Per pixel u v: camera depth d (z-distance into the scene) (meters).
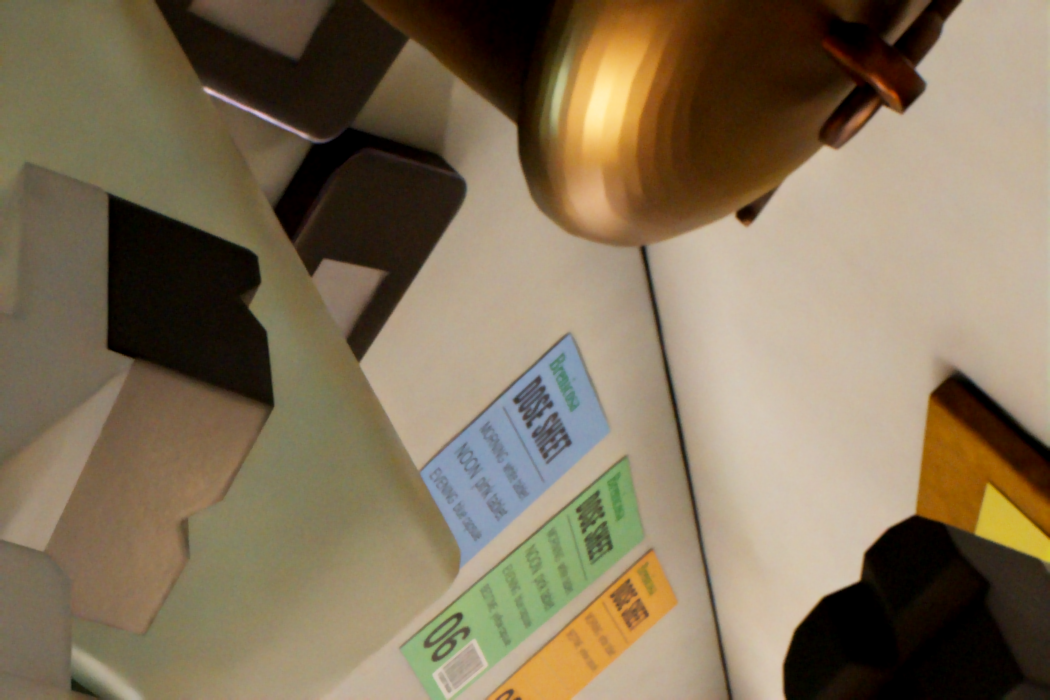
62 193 0.087
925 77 0.380
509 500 0.751
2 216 0.092
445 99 0.515
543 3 0.185
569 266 0.632
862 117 0.185
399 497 0.219
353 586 0.230
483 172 0.555
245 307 0.087
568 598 0.881
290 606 0.224
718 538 0.907
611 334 0.692
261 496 0.199
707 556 0.964
